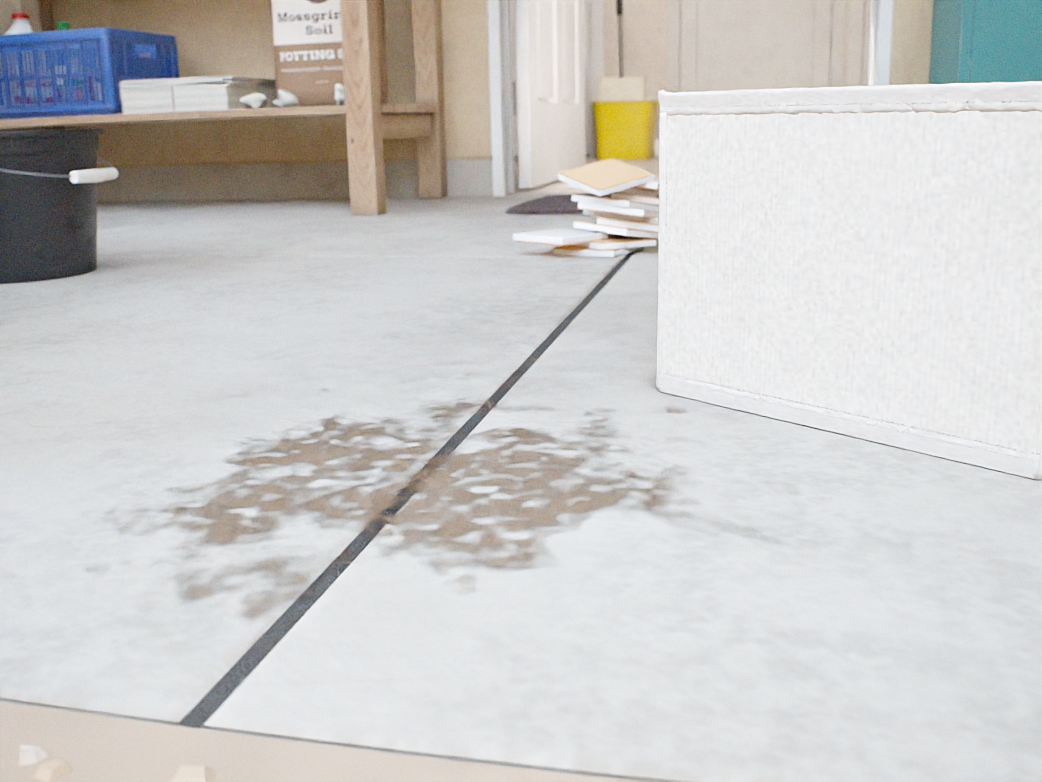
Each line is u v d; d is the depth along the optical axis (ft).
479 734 1.112
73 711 1.182
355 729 1.125
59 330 3.428
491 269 4.571
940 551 1.543
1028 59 6.611
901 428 2.009
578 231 5.063
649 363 2.772
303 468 1.988
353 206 7.353
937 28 7.558
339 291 4.074
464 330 3.258
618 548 1.588
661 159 2.340
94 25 9.324
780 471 1.911
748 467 1.938
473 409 2.379
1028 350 1.795
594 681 1.212
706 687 1.193
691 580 1.472
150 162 9.544
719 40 16.499
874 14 8.043
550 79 9.973
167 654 1.291
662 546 1.591
